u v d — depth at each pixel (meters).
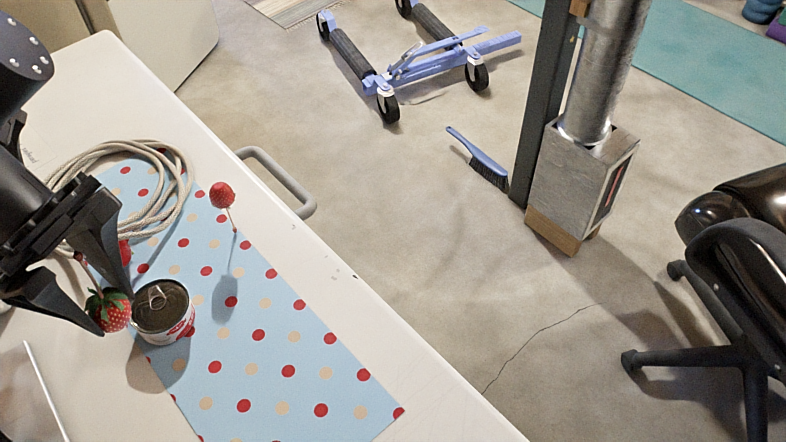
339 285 0.756
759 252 1.150
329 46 2.547
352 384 0.670
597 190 1.556
